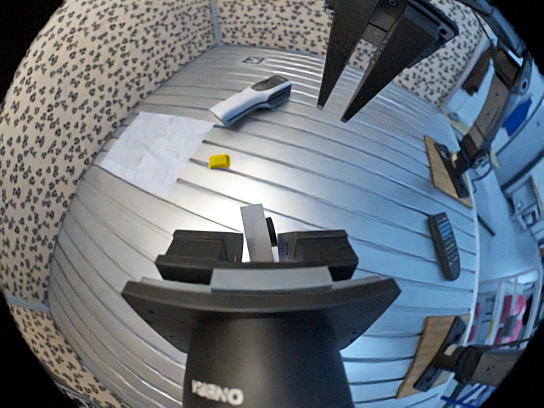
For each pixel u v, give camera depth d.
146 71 0.387
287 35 0.547
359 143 0.380
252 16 0.487
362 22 0.061
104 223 0.277
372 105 0.458
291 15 0.456
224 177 0.323
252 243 0.146
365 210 0.309
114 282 0.221
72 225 0.250
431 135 0.436
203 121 0.386
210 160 0.312
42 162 0.151
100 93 0.268
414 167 0.365
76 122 0.232
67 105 0.179
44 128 0.129
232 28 0.553
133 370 0.146
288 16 0.463
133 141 0.359
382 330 0.217
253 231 0.148
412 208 0.322
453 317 0.200
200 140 0.360
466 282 0.240
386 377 0.170
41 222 0.166
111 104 0.324
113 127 0.370
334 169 0.343
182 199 0.301
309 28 0.496
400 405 0.121
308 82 0.482
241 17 0.499
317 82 0.486
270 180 0.325
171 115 0.398
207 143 0.369
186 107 0.421
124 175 0.316
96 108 0.280
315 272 0.058
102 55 0.202
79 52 0.123
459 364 0.097
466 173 0.389
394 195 0.327
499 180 1.523
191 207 0.295
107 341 0.160
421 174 0.358
